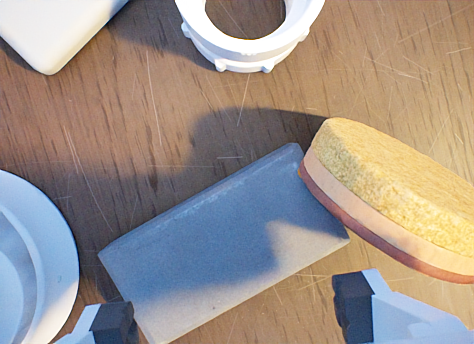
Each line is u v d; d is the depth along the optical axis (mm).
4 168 216
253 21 214
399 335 127
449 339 99
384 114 218
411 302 126
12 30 194
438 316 118
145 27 213
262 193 193
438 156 219
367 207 146
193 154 217
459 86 217
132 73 214
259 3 213
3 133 215
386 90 217
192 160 217
